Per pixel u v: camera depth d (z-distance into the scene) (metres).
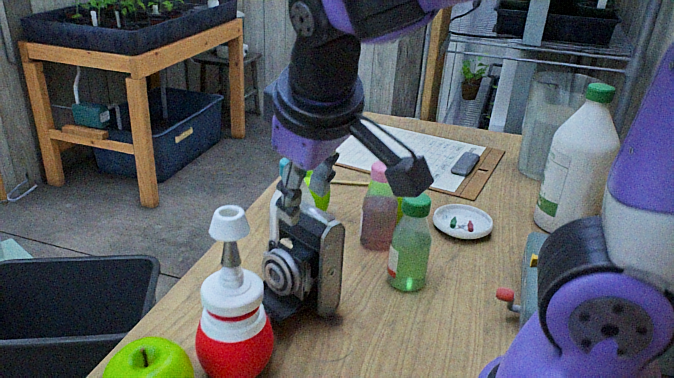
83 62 2.336
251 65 3.470
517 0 1.349
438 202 0.877
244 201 2.651
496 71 2.490
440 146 1.066
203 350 0.510
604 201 0.327
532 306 0.586
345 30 0.329
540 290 0.339
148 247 2.280
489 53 2.467
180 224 2.446
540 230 0.813
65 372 1.162
